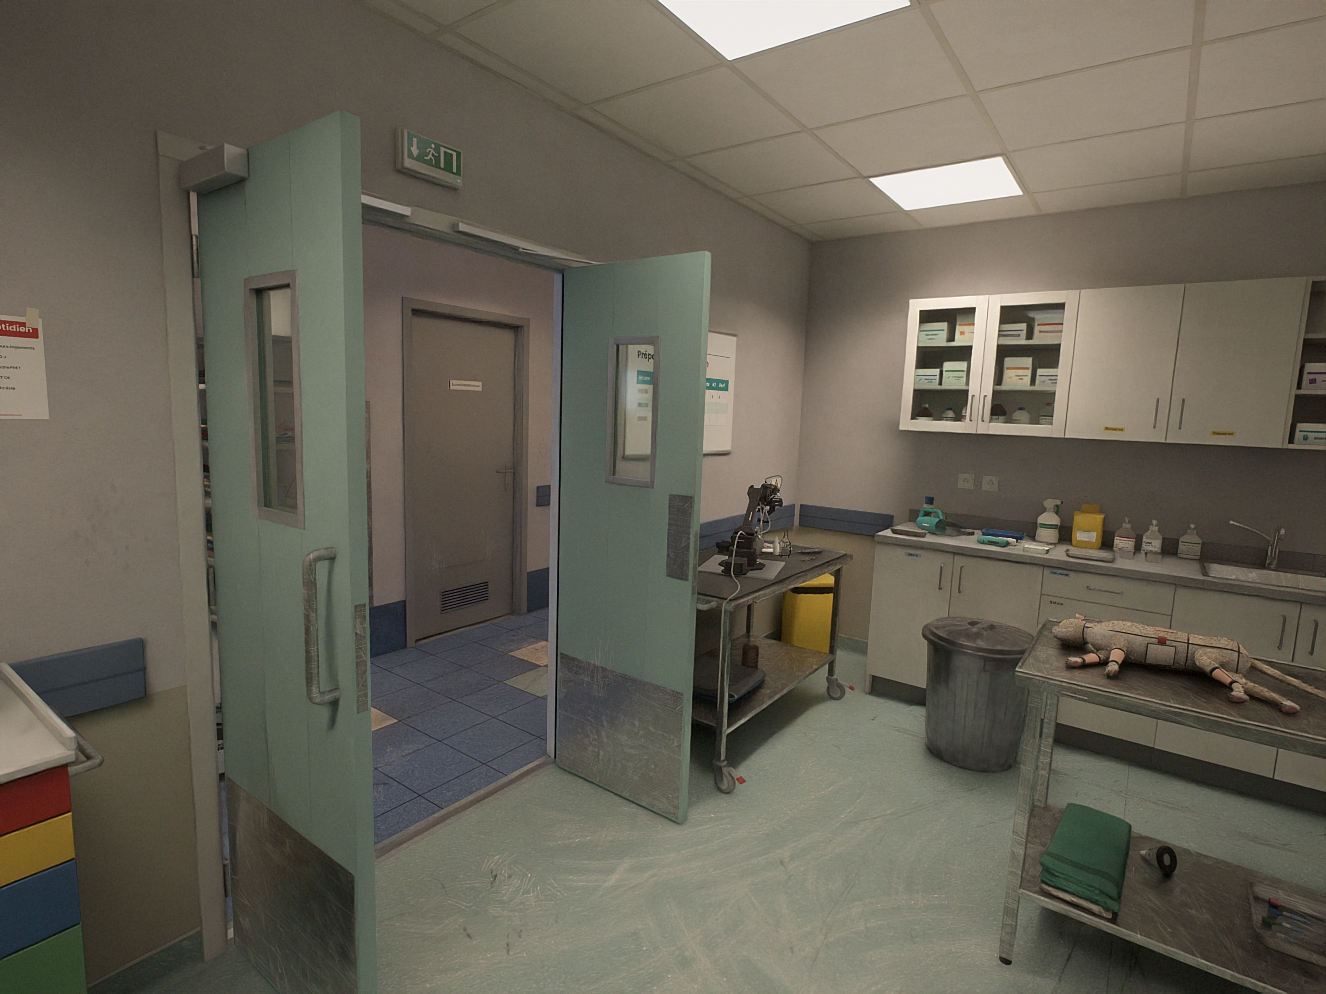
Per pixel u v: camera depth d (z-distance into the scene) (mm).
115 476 1552
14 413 1402
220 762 2651
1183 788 2877
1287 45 1909
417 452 4170
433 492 4292
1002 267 3690
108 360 1519
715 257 3450
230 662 1721
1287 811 2728
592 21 1931
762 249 3826
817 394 4373
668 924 2012
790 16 1860
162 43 1537
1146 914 1786
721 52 2061
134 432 1572
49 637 1486
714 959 1889
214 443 1669
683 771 2467
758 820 2544
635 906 2080
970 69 2115
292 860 1606
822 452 4386
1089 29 1874
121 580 1581
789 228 4008
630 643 2564
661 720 2504
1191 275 3222
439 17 1937
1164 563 3105
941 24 1879
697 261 2254
